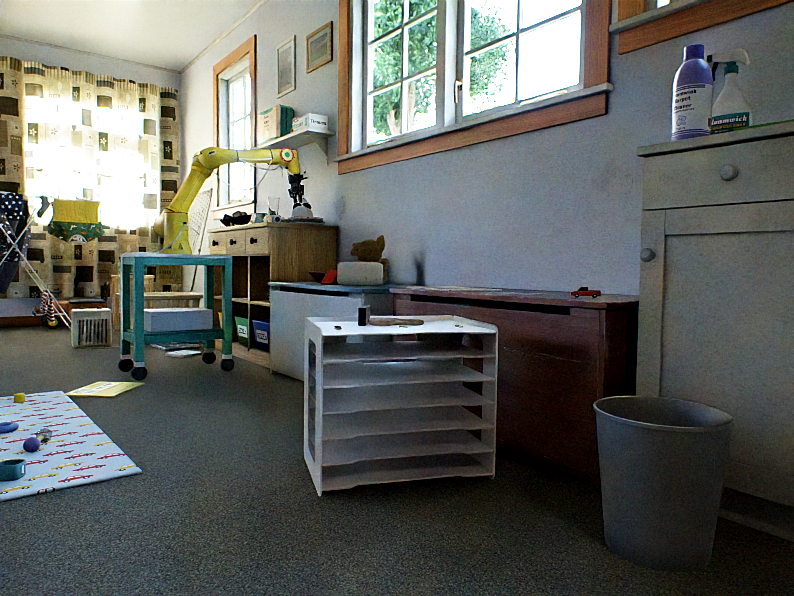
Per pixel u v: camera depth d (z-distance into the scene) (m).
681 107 1.382
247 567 1.066
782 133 1.163
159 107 5.411
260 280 3.311
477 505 1.358
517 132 2.195
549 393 1.558
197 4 4.109
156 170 5.408
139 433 1.890
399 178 2.819
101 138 5.108
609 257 1.909
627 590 1.008
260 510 1.313
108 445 1.734
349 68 3.162
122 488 1.429
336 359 1.392
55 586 0.994
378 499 1.384
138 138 5.326
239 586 1.003
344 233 3.235
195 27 4.511
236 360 3.342
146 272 4.881
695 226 1.314
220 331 2.988
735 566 1.095
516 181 2.224
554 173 2.081
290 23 3.718
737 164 1.241
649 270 1.404
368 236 3.044
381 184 2.941
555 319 1.537
